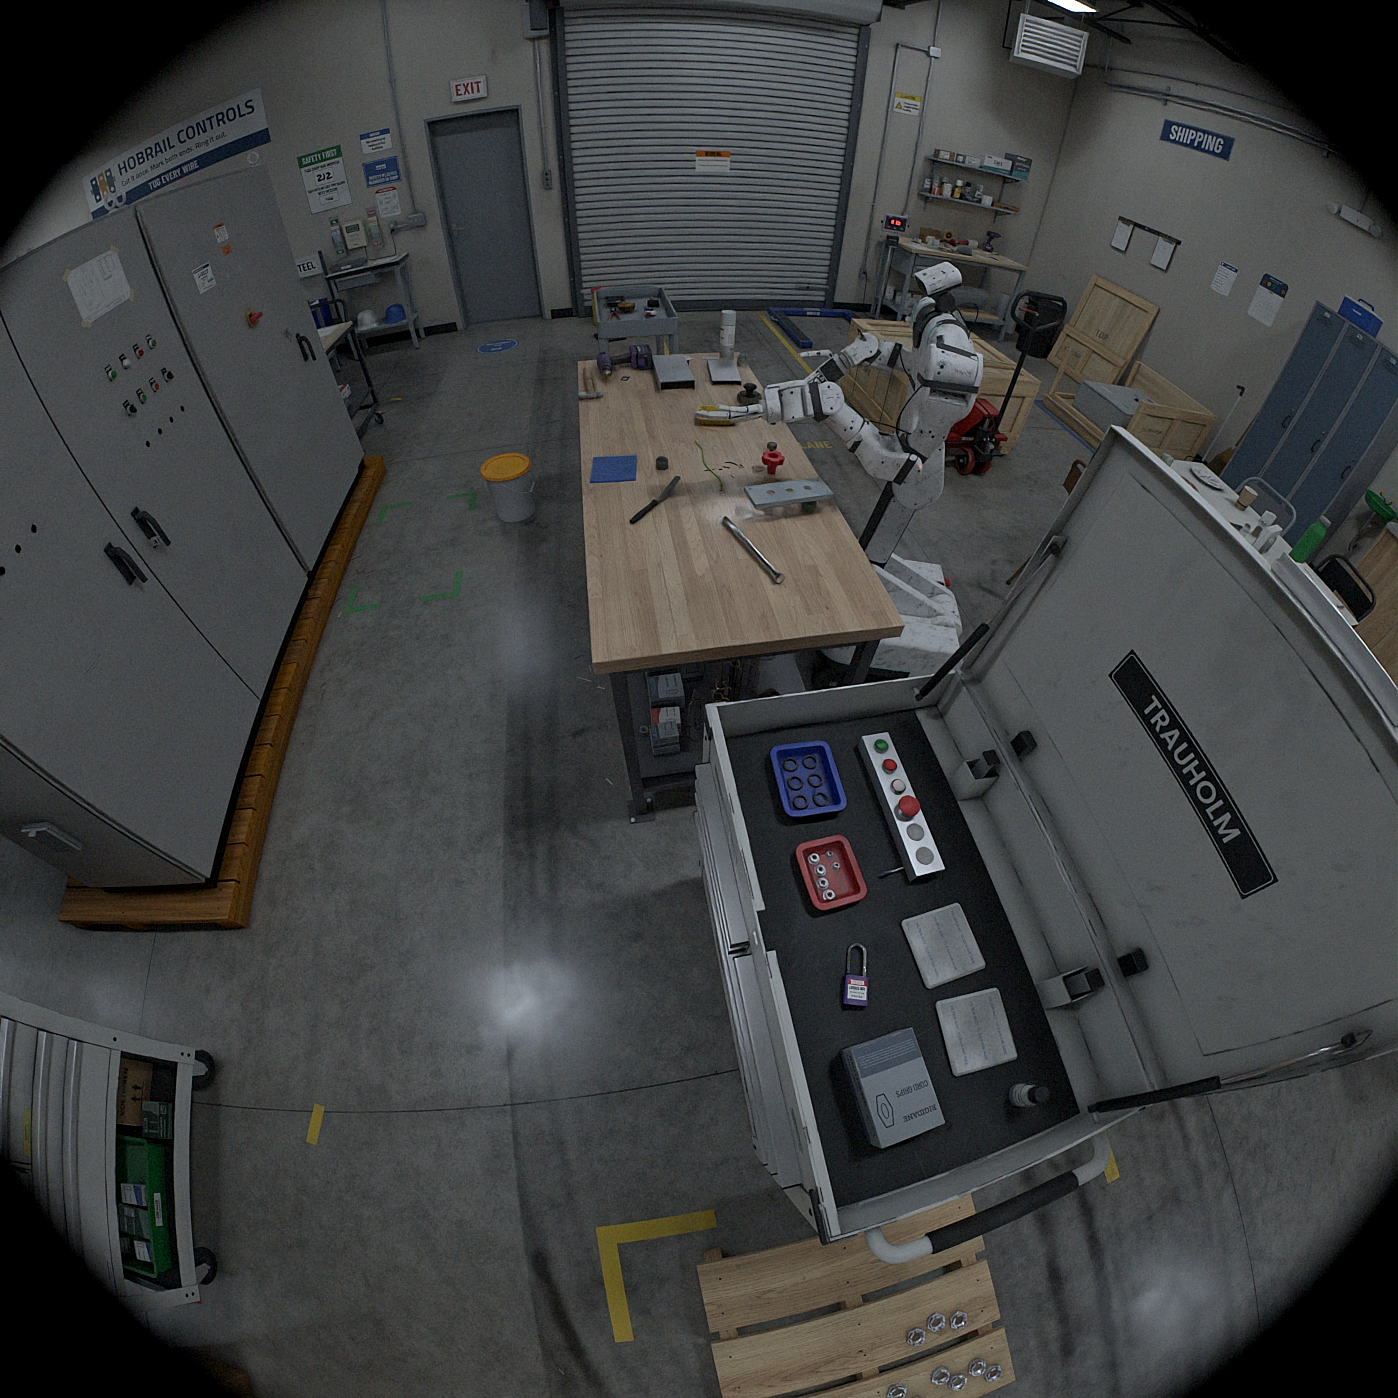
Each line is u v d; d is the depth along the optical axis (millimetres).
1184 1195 1089
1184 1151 1175
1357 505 2562
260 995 1425
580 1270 1077
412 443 3487
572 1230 1141
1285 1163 1060
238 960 1480
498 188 4135
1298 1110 1162
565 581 2608
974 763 978
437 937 1601
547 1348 935
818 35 3244
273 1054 1323
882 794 978
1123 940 703
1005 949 830
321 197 3598
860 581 1344
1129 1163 1186
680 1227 1161
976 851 937
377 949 1561
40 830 989
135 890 1442
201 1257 847
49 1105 613
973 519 3070
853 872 891
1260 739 495
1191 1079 552
